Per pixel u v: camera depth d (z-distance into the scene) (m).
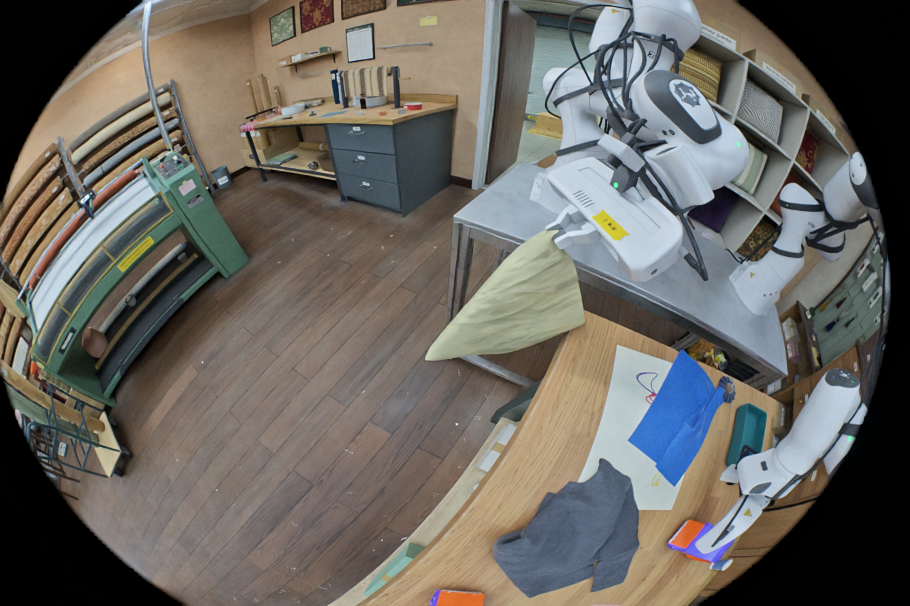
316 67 1.823
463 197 2.290
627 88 0.189
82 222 0.649
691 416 0.283
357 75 1.418
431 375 1.250
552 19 2.254
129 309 1.237
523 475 0.270
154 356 1.167
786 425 0.503
